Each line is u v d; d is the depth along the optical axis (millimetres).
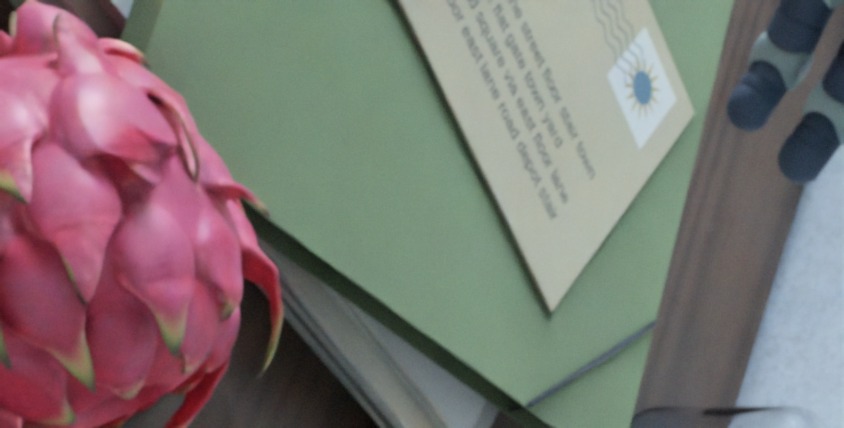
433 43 617
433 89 620
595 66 681
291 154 573
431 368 639
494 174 640
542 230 659
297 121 575
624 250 698
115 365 463
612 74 689
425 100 617
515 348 652
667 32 718
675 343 799
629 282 700
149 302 458
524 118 652
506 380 648
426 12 615
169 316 461
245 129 559
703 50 736
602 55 684
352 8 592
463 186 631
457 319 629
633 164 698
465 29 629
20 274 451
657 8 713
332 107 586
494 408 667
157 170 463
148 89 477
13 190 445
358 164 594
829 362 843
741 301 836
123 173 464
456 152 629
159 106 485
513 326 651
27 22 483
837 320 852
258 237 588
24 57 481
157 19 534
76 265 449
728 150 828
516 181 649
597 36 682
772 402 848
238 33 557
